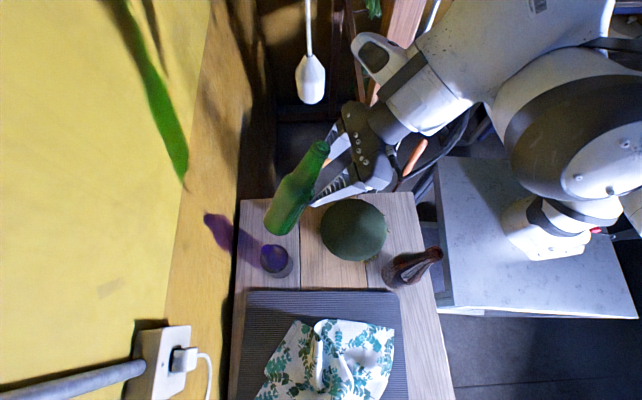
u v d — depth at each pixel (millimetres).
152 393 320
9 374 204
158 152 416
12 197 212
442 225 818
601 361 1351
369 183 313
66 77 264
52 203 244
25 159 223
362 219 730
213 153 648
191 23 559
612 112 173
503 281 736
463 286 730
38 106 235
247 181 969
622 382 1317
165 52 451
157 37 429
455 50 238
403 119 290
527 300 717
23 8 227
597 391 1301
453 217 806
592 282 737
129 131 352
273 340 660
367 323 676
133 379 327
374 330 667
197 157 557
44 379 229
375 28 1476
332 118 1876
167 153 442
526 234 732
